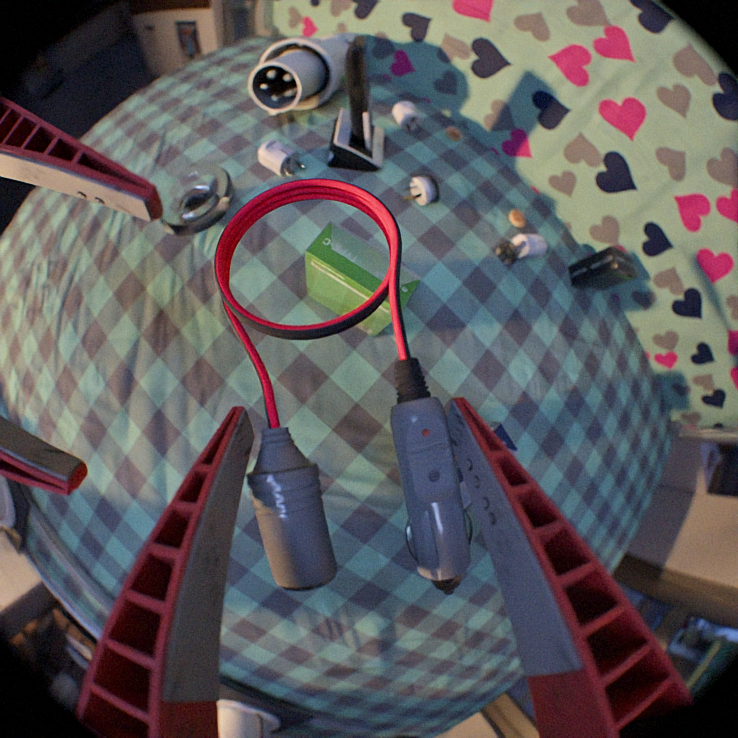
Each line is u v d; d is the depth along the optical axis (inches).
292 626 10.21
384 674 10.73
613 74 5.22
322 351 11.89
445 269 13.50
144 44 21.40
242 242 11.50
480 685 11.85
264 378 3.74
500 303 14.05
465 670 11.77
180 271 10.76
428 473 3.45
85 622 5.94
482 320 13.69
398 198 13.37
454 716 11.05
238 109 11.89
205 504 2.17
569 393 14.70
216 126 11.52
